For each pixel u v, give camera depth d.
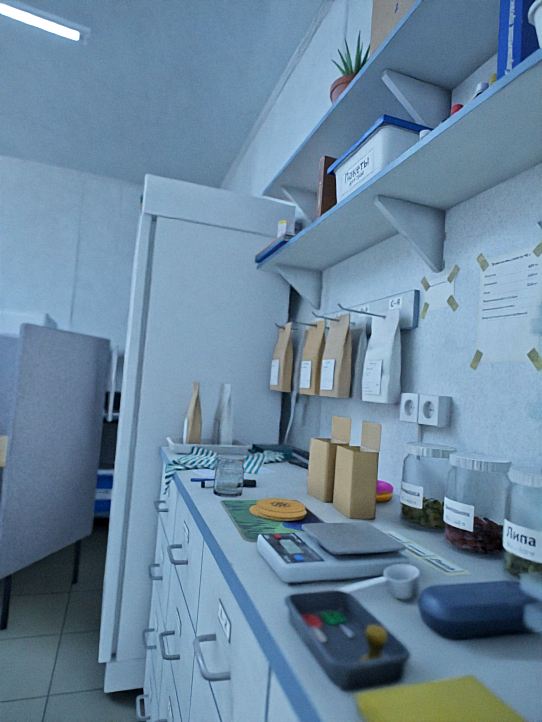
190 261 1.737
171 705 1.031
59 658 1.811
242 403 1.784
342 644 0.441
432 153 0.816
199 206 1.755
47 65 2.420
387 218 1.028
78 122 2.955
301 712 0.375
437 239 1.049
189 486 1.054
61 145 3.277
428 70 1.015
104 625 1.598
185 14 2.011
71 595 2.322
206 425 1.736
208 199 1.767
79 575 2.555
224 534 0.743
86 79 2.512
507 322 0.859
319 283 1.688
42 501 2.113
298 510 0.860
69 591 2.362
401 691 0.354
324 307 1.646
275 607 0.513
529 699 0.386
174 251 1.718
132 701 1.603
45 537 2.149
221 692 0.657
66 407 2.235
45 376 2.079
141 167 3.529
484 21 0.873
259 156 2.729
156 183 1.705
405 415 1.075
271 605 0.516
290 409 1.877
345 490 0.916
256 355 1.809
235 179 3.327
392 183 0.944
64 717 1.506
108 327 3.732
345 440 1.042
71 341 2.239
